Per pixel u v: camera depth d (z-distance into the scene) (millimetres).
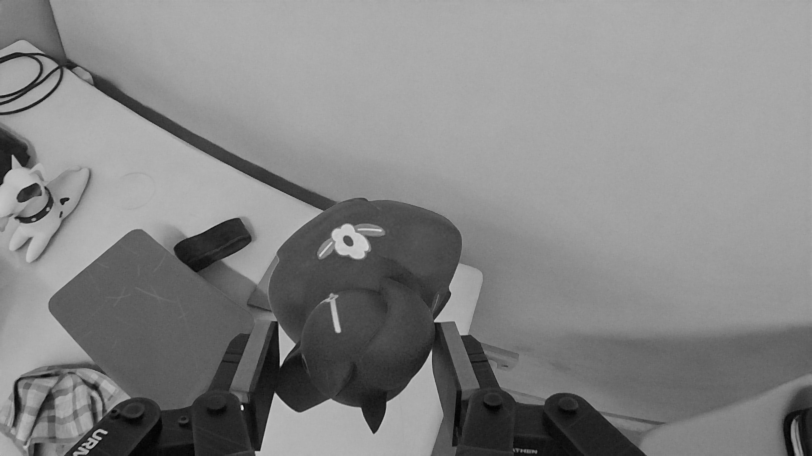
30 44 667
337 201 694
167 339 293
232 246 449
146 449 57
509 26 467
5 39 669
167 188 502
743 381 649
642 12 418
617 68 450
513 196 570
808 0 359
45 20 759
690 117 447
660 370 689
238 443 62
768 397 319
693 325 600
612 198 525
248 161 729
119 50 729
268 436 281
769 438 279
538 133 514
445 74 516
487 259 650
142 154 538
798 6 365
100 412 247
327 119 611
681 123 454
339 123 606
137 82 752
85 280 311
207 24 609
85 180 460
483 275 673
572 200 545
